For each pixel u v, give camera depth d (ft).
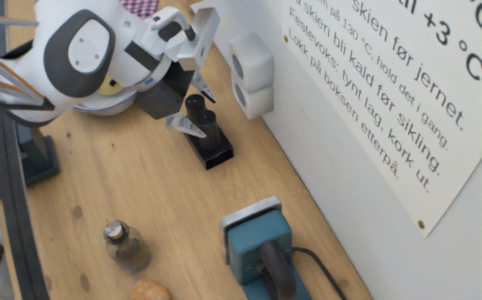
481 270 1.098
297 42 1.722
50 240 2.260
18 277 1.755
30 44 1.773
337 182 1.939
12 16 3.392
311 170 2.204
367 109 1.415
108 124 2.666
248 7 2.107
